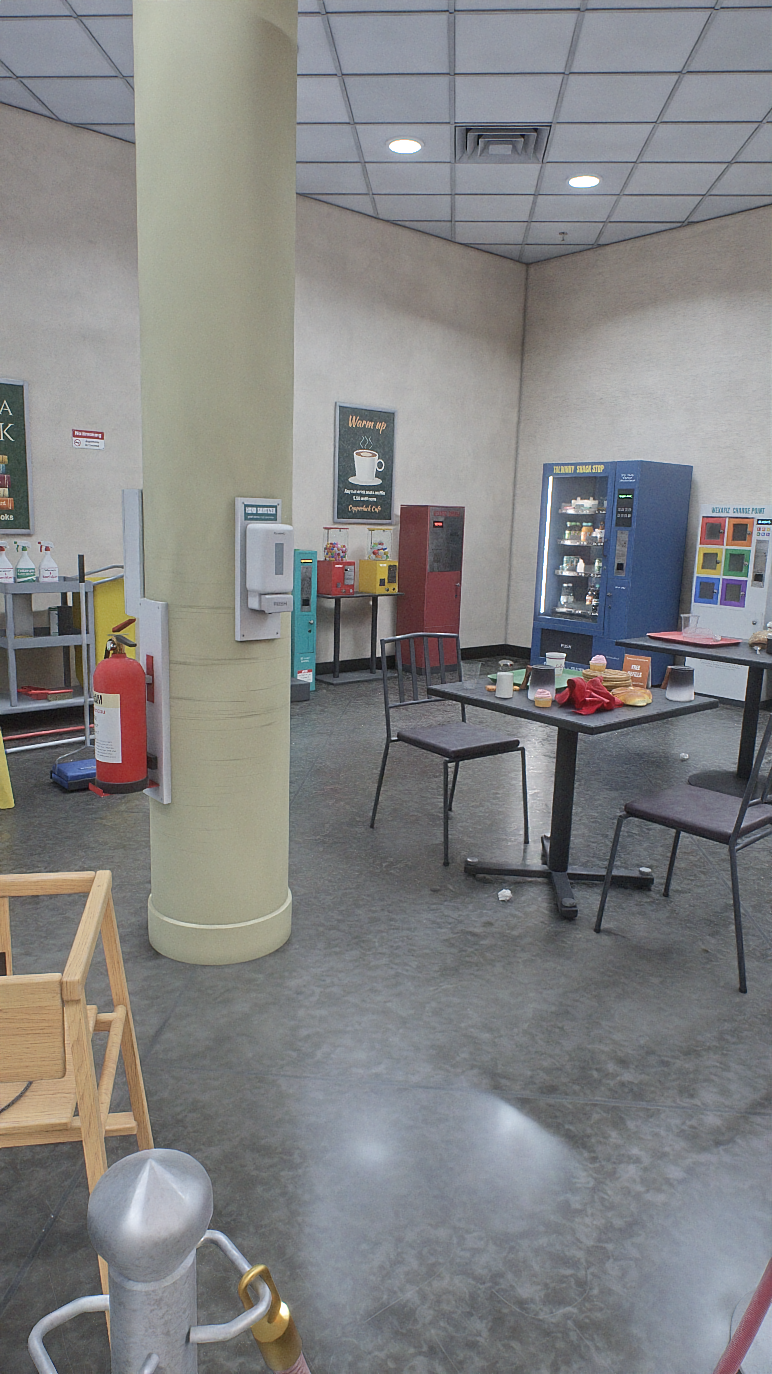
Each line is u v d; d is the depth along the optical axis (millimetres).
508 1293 1603
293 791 4445
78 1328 1509
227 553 2502
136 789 2583
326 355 7087
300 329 6894
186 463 2451
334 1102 2108
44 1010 1212
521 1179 1881
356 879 3398
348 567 7161
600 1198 1835
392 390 7572
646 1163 1939
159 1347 515
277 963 2748
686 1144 2002
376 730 5753
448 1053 2314
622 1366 1471
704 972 2774
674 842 3265
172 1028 2388
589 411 7996
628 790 4632
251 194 2346
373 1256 1674
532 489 8580
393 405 7606
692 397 7231
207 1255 1665
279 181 2402
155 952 2793
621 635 7045
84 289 5803
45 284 5645
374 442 7527
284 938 2876
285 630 2694
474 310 8018
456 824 4040
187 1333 528
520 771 4920
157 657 2586
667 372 7376
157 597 2577
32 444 5758
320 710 6286
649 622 7190
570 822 3379
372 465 7555
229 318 2382
